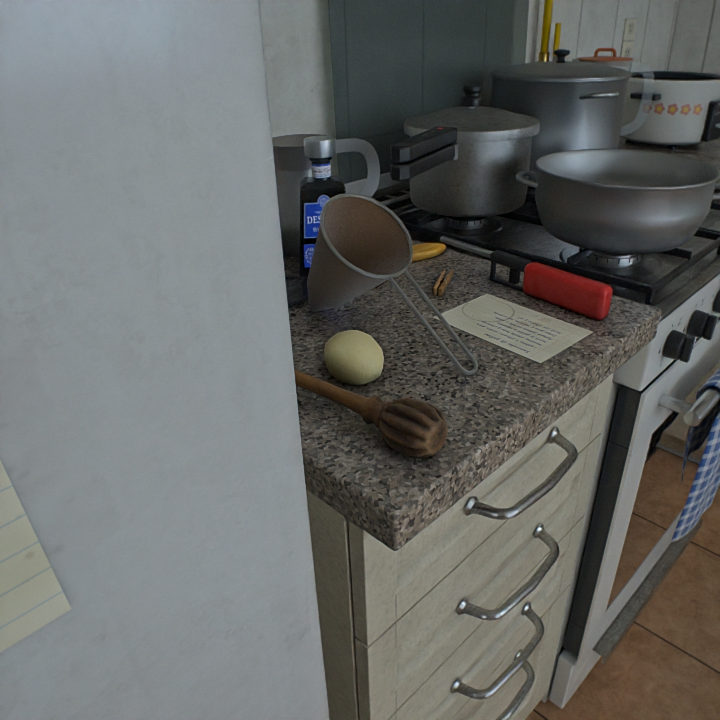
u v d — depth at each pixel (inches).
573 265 32.34
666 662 50.43
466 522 24.93
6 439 5.63
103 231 5.64
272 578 9.17
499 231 41.61
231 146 6.29
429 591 24.30
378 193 47.48
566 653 43.65
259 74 6.30
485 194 38.22
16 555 6.03
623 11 64.66
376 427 21.07
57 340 5.67
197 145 6.02
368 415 20.23
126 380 6.33
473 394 22.67
